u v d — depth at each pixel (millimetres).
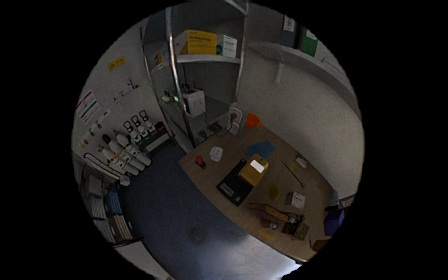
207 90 870
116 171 730
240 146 506
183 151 1461
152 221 689
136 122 753
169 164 1291
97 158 424
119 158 724
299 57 99
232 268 327
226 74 579
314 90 212
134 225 538
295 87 297
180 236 640
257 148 485
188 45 182
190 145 913
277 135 582
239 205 298
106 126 470
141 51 320
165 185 1071
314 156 385
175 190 1046
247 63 404
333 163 242
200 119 592
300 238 103
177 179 1152
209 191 349
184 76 888
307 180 345
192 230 722
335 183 224
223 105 734
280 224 226
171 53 154
